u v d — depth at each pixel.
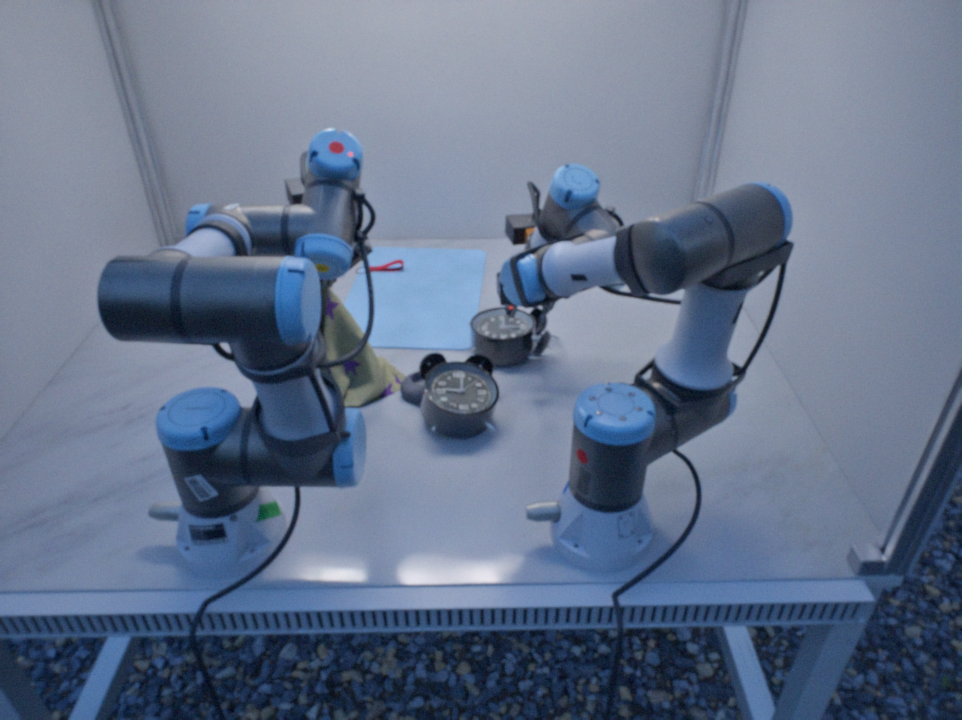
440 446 1.039
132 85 1.395
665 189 1.561
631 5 1.354
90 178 1.295
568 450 1.032
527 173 1.535
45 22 1.165
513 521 0.921
